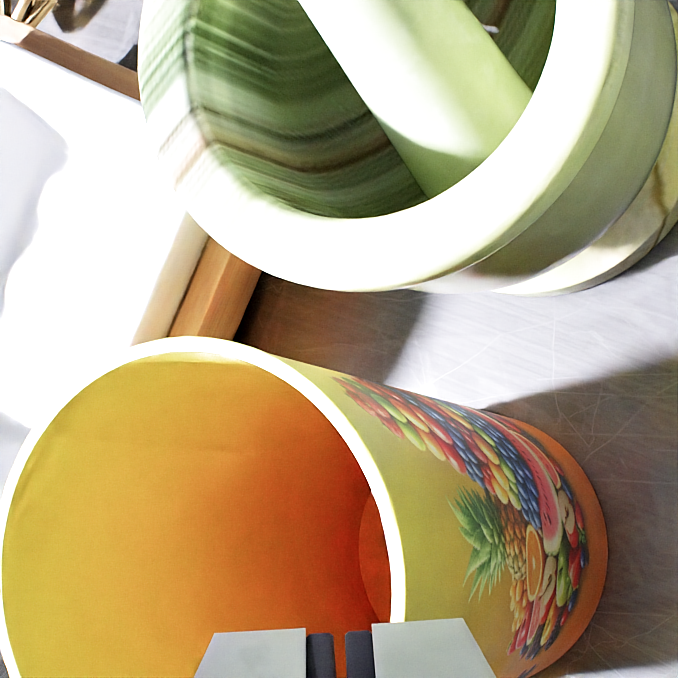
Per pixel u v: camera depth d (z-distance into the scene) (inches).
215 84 11.62
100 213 15.00
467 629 4.19
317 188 12.32
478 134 11.25
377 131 13.05
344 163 12.78
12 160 15.35
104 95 13.91
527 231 10.71
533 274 11.76
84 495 10.87
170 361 10.02
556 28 9.96
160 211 14.79
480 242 10.10
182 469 11.72
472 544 10.02
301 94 12.74
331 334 14.82
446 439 10.58
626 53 9.88
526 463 11.97
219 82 11.68
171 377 10.42
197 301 13.88
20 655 10.19
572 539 12.28
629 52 9.93
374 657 4.05
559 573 11.87
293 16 12.55
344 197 12.48
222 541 12.48
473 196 10.11
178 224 13.39
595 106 9.79
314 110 12.81
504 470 11.30
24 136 15.32
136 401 10.58
